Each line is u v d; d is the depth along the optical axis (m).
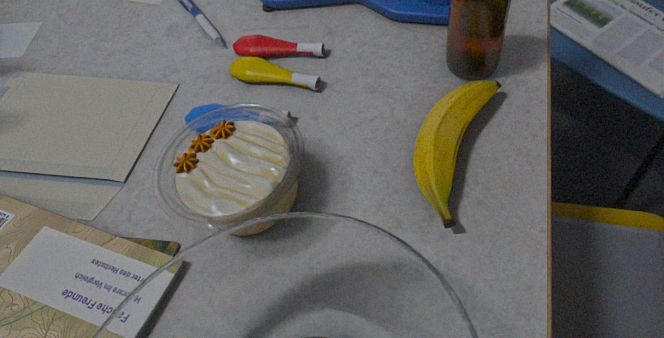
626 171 1.282
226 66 0.512
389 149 0.448
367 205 0.411
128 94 0.481
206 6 0.574
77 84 0.488
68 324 0.339
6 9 0.566
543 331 0.349
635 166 1.292
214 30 0.534
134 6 0.572
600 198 1.230
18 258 0.368
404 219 0.403
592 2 1.028
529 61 0.523
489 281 0.371
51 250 0.372
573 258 0.641
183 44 0.532
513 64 0.520
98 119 0.460
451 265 0.379
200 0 0.581
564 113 1.404
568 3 1.023
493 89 0.464
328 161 0.439
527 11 0.576
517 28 0.556
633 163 1.298
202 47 0.530
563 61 0.917
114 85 0.488
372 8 0.567
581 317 0.595
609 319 0.594
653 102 0.856
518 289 0.368
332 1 0.569
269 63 0.498
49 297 0.350
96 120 0.459
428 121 0.433
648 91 0.873
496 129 0.464
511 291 0.367
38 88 0.484
